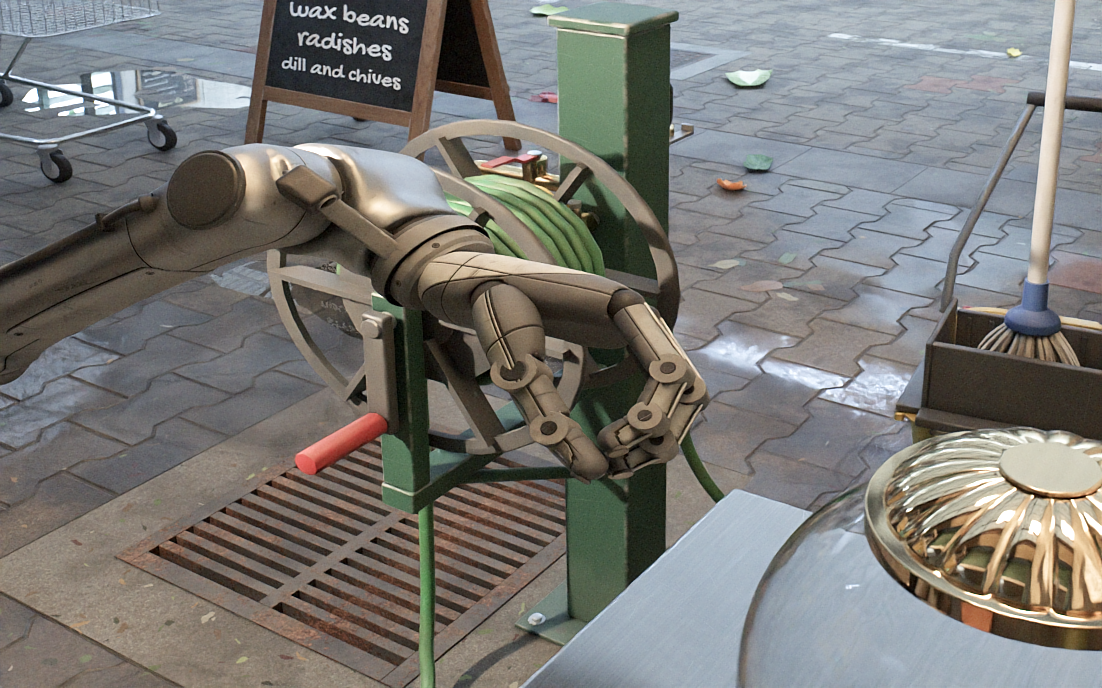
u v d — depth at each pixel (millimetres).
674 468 1998
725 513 698
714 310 2571
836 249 2892
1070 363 1686
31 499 1908
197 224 629
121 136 3717
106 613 1655
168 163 3478
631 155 1417
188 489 1935
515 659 1574
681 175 3397
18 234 2959
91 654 1581
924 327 2499
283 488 1946
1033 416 1671
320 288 1264
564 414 582
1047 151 1630
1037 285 1680
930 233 2993
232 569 1742
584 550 1598
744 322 2516
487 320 609
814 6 5706
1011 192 3281
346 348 2398
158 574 1730
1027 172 3436
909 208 3157
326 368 1307
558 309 617
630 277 1285
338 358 2358
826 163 3508
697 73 4488
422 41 3250
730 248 2895
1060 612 301
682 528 1843
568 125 1438
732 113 3990
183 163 647
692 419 590
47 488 1936
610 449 562
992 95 4221
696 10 5607
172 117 3914
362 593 1693
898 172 3434
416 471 1233
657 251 1246
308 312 2552
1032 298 1687
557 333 652
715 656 587
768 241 2937
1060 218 3095
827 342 2432
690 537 677
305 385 2259
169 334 2453
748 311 2569
